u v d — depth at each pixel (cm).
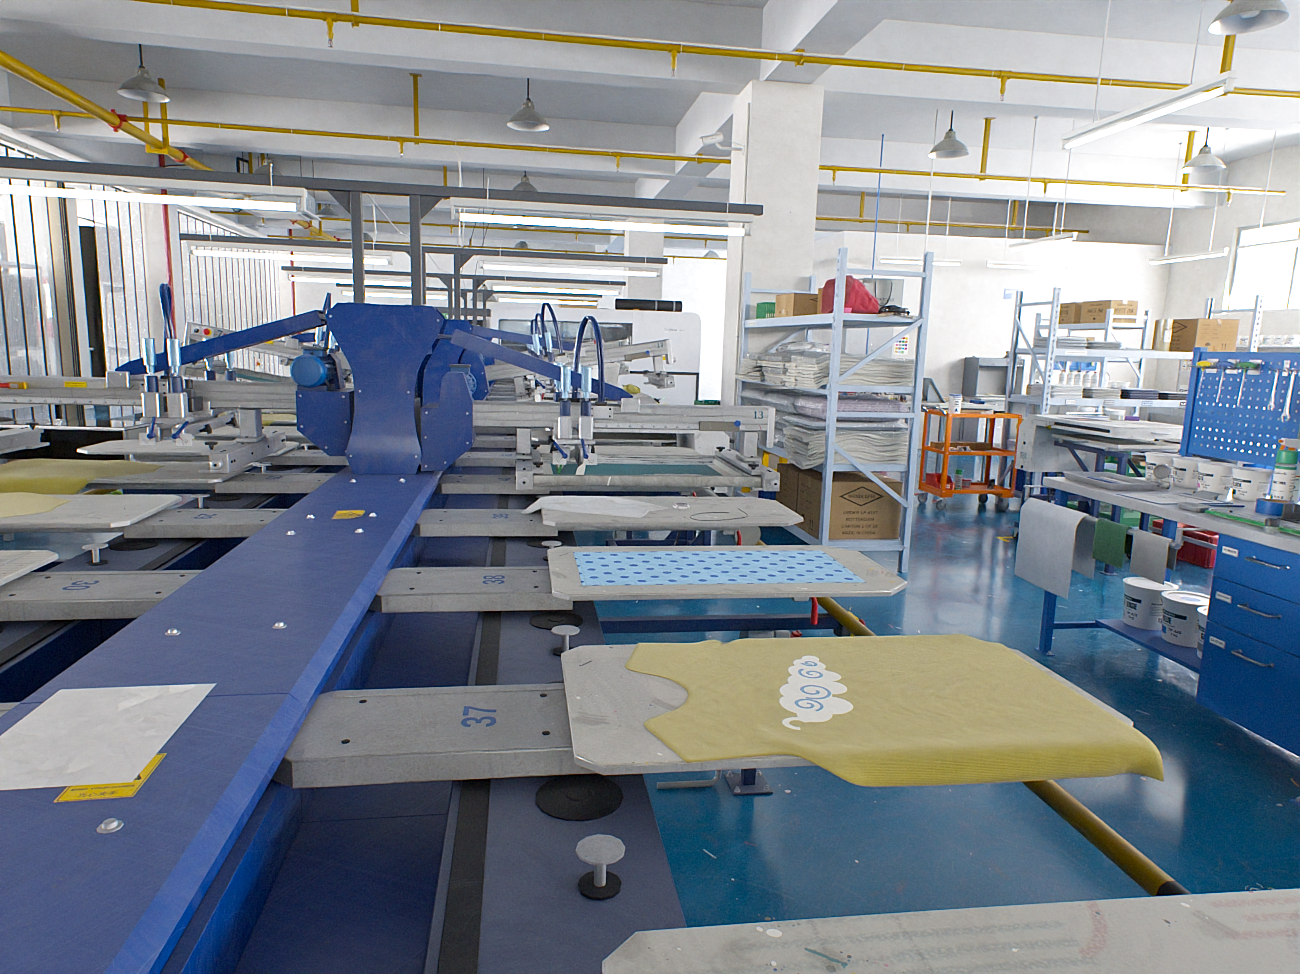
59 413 831.0
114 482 317.3
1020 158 1149.9
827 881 232.0
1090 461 648.7
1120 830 262.7
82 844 90.0
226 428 493.3
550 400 715.6
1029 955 80.5
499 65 675.7
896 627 446.9
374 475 331.0
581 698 134.4
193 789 101.0
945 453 770.7
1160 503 339.3
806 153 705.9
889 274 524.8
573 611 205.1
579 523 266.5
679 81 700.8
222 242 541.5
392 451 333.0
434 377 560.7
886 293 562.2
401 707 135.8
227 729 116.3
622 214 348.5
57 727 115.6
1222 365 382.7
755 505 304.0
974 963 79.2
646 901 99.5
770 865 238.2
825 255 1291.4
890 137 1100.2
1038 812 271.0
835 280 549.0
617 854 99.9
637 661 150.6
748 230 358.5
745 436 369.7
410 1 657.0
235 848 105.9
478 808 116.8
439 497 357.4
